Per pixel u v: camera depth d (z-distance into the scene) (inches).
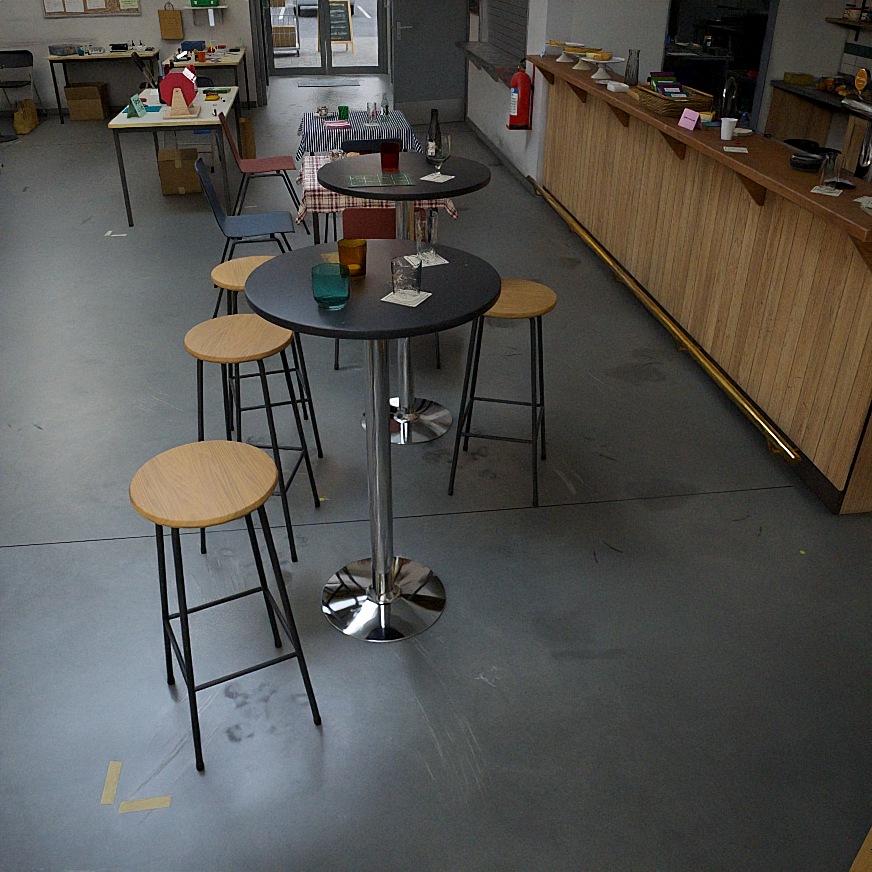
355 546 113.67
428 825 77.66
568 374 158.59
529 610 103.04
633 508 121.55
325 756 84.30
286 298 78.19
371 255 88.81
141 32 383.77
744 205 139.21
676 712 89.30
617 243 201.03
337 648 97.32
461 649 97.32
